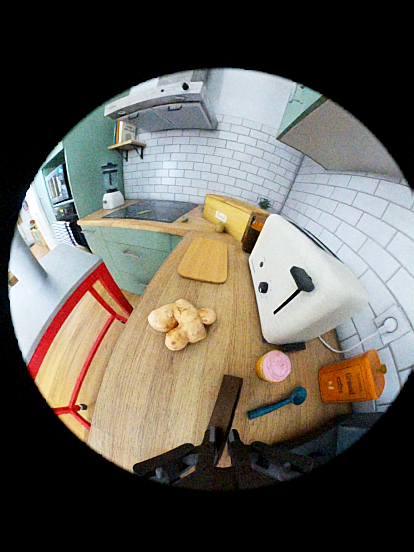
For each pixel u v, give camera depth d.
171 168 0.657
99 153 0.275
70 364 0.355
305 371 0.171
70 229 0.424
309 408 0.108
